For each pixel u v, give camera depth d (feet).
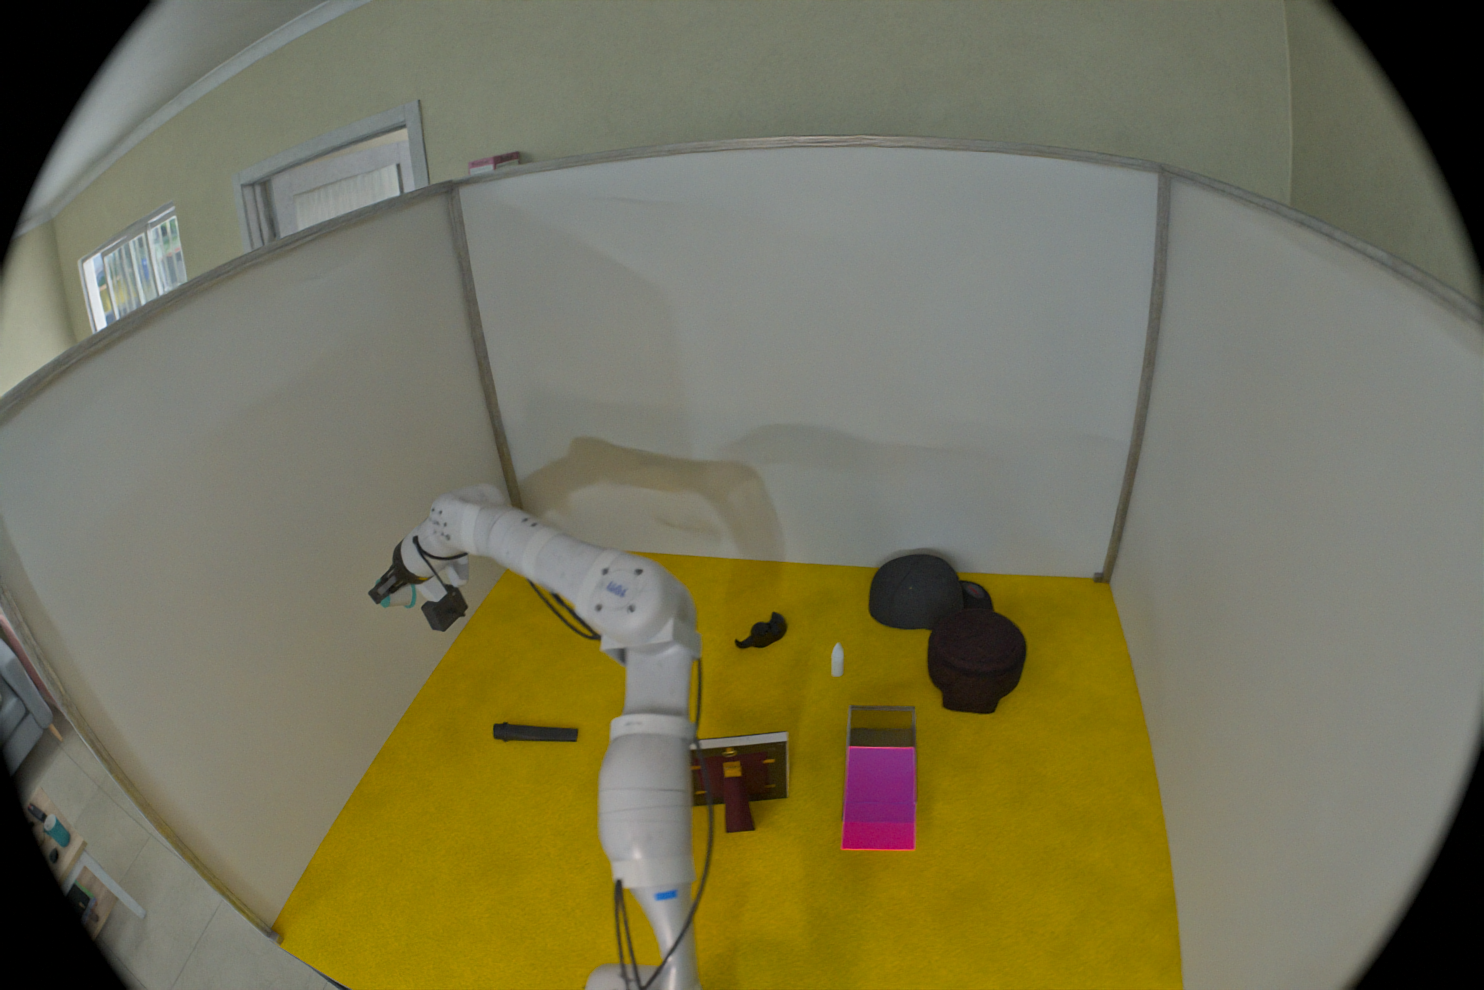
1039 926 2.731
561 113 5.528
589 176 4.157
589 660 4.656
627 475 5.334
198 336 2.473
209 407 2.608
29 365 7.623
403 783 3.742
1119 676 4.058
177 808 2.268
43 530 1.651
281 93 5.713
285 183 7.029
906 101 4.914
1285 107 3.832
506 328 4.874
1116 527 4.599
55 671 1.669
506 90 5.470
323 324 3.358
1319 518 1.956
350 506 3.740
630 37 5.034
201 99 5.818
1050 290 3.935
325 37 5.287
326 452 3.503
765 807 3.578
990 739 3.805
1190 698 3.075
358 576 3.828
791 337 4.496
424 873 3.197
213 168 6.372
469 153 5.878
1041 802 3.368
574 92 5.398
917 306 4.202
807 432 4.834
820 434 4.821
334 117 5.829
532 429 5.295
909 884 3.073
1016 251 3.863
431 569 3.073
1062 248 3.774
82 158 5.545
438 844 3.374
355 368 3.683
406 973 2.642
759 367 4.654
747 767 3.315
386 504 4.081
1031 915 2.794
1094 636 4.405
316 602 3.455
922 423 4.613
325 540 3.530
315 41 5.319
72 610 1.802
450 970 2.695
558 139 5.673
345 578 3.709
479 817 3.552
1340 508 1.801
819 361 4.543
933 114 4.921
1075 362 4.134
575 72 5.289
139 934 4.566
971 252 3.938
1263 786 2.101
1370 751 1.403
